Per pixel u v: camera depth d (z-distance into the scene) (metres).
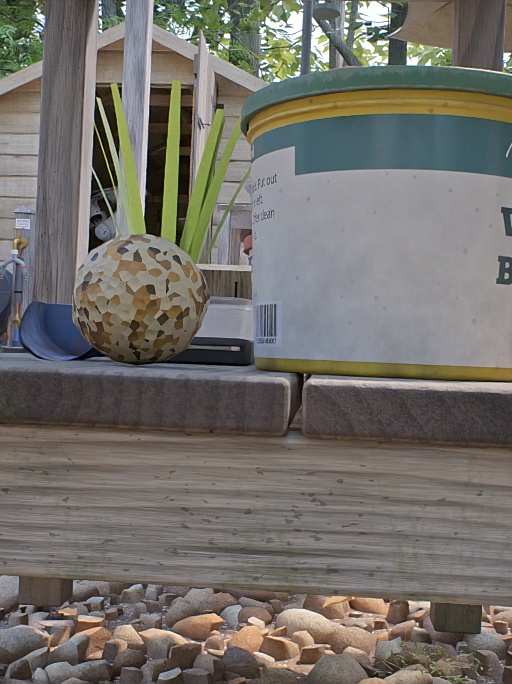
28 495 0.301
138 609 1.051
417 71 0.359
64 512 0.300
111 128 6.695
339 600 1.060
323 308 0.379
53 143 1.006
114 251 0.377
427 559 0.291
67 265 1.003
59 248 1.004
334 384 0.286
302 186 0.384
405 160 0.365
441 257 0.366
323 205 0.378
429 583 0.291
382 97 0.365
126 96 2.375
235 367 0.488
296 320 0.388
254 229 0.422
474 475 0.290
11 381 0.293
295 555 0.294
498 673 0.907
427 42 5.095
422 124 0.364
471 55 0.972
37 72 5.203
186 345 0.392
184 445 0.297
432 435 0.283
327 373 0.380
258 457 0.296
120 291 0.368
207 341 0.536
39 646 0.907
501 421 0.281
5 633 0.902
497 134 0.369
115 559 0.299
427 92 0.362
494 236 0.372
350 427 0.284
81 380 0.291
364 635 0.970
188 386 0.289
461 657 0.875
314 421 0.285
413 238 0.366
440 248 0.366
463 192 0.366
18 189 5.325
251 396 0.287
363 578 0.292
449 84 0.359
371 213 0.369
